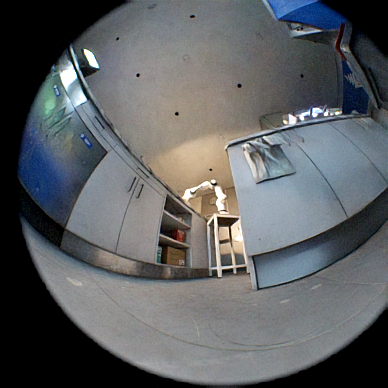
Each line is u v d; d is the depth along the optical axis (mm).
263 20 571
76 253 197
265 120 2107
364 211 292
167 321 83
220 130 2472
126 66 983
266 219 448
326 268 244
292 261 349
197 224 1553
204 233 1651
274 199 488
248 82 1696
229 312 142
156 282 458
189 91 1753
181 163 3057
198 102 1949
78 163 327
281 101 1973
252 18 566
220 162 3167
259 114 2224
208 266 1383
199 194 4161
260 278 352
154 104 1806
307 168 513
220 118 2259
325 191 407
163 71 1340
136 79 1290
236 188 598
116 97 1402
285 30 670
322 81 1415
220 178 3637
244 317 112
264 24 653
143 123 2055
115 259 434
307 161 537
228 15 538
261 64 1392
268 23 615
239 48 1153
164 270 775
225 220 1669
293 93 1800
